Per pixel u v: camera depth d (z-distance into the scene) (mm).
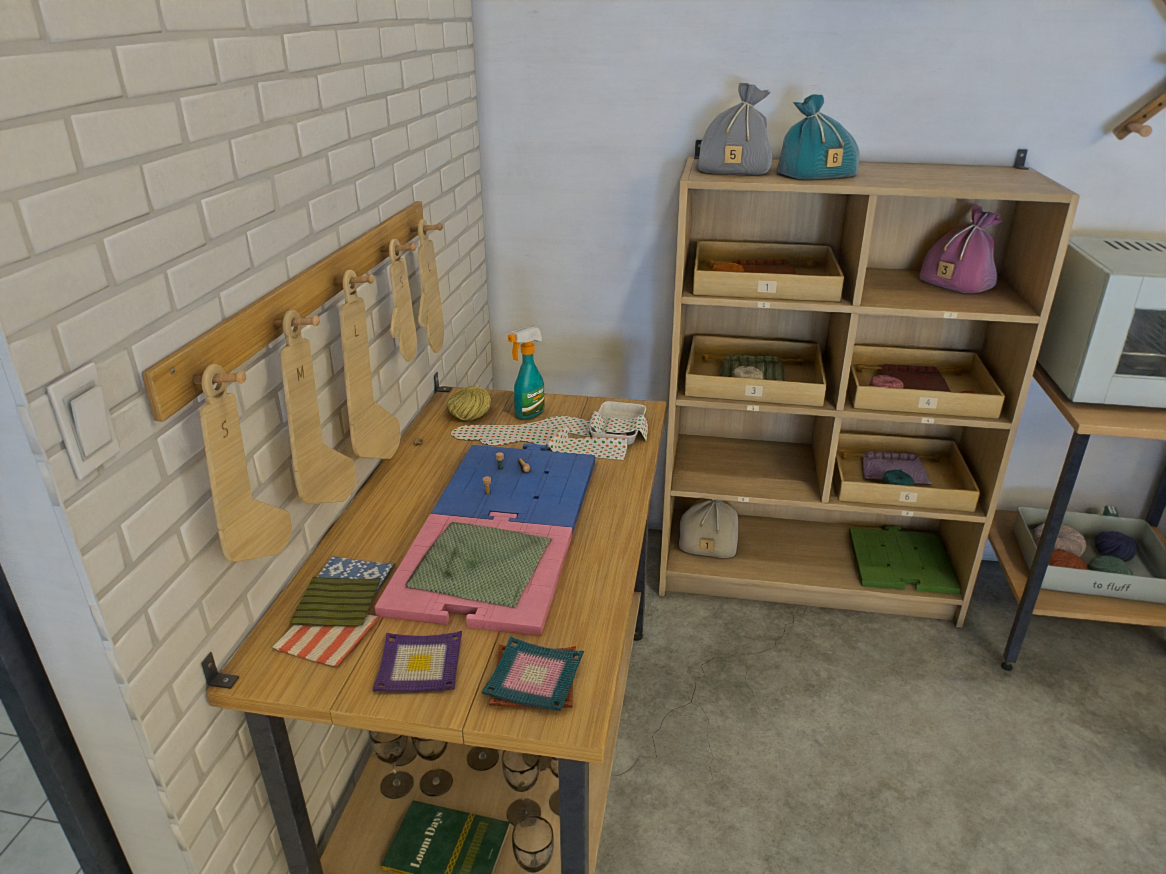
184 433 1108
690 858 1741
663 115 2214
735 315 2428
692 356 2356
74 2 858
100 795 1155
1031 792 1875
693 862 1733
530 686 1184
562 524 1539
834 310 2016
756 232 2305
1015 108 2055
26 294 831
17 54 797
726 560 2518
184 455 1111
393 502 1646
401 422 1908
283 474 1385
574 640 1287
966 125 2094
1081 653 2279
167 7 1005
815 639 2344
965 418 2095
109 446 957
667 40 2127
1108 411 1904
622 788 1901
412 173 1851
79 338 909
